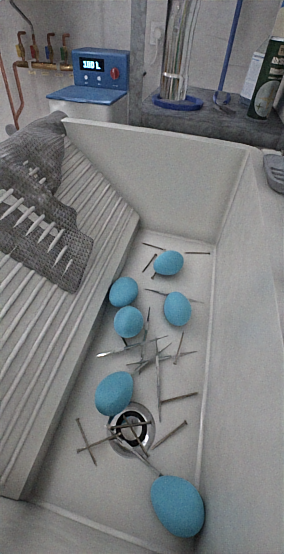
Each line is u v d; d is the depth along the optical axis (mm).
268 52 506
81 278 474
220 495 260
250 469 210
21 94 1412
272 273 266
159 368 464
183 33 183
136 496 335
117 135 569
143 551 274
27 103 1504
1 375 325
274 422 191
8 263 389
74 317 445
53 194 499
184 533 277
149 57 1188
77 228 495
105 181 650
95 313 482
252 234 371
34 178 481
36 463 330
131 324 455
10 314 365
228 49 1032
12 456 303
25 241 419
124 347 474
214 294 576
